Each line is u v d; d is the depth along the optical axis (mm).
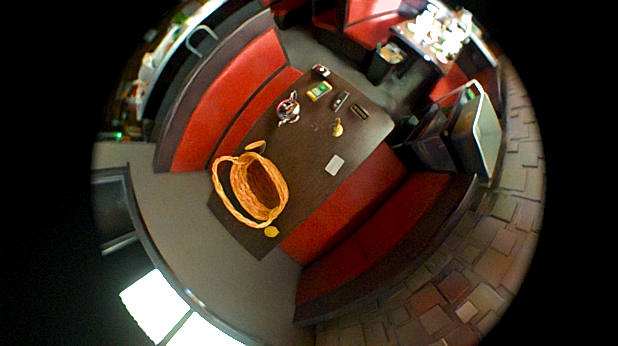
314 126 648
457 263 285
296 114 554
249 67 574
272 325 417
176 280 238
